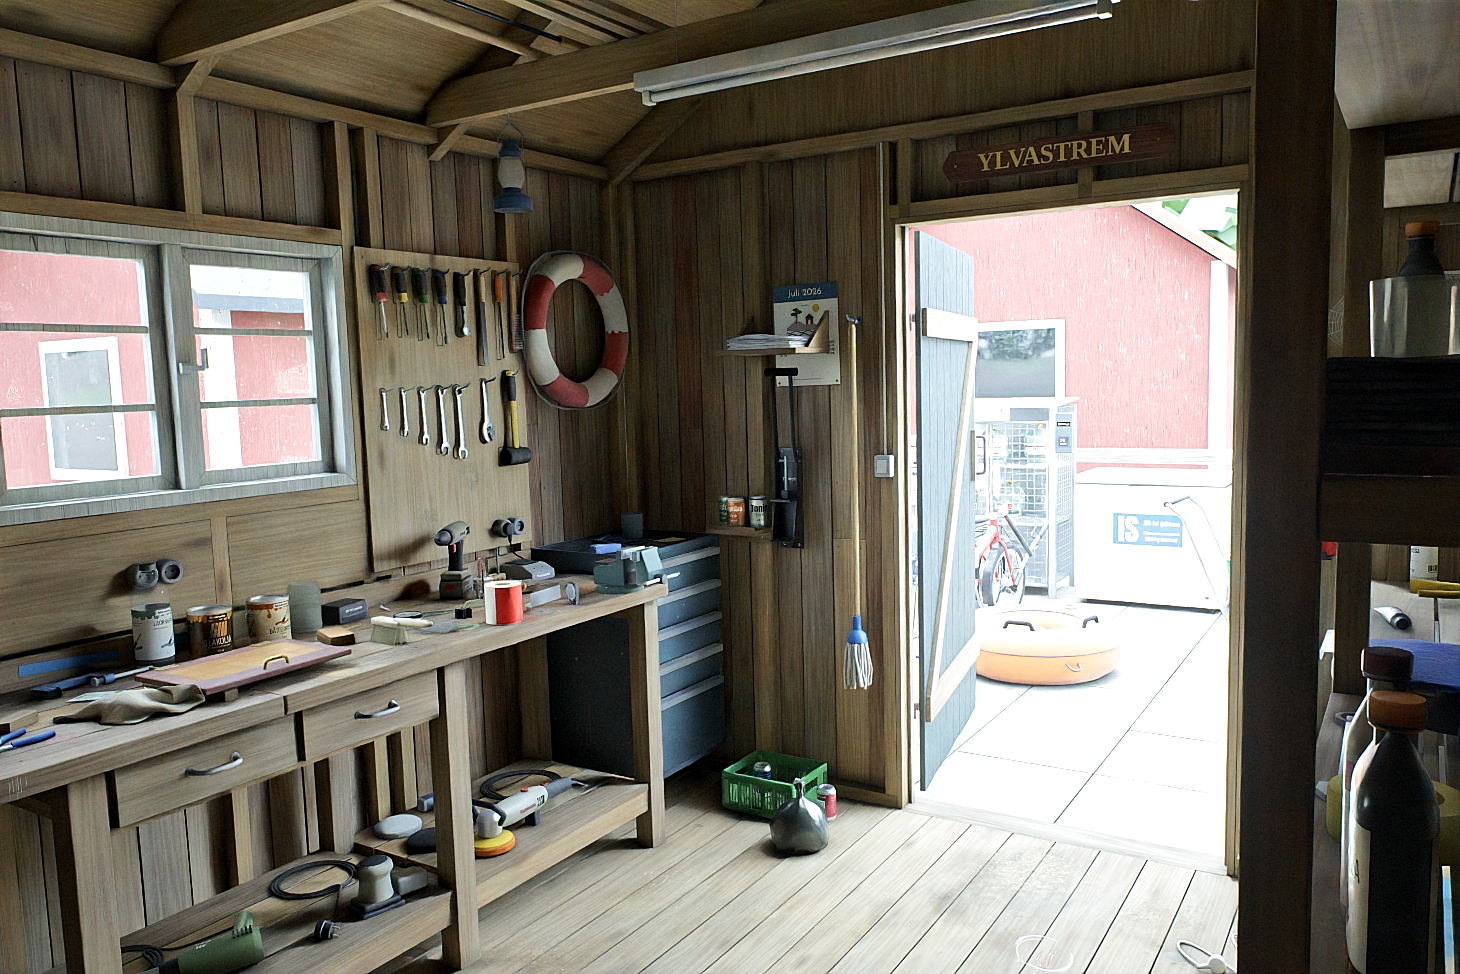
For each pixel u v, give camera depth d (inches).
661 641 150.90
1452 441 29.14
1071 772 164.10
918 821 147.80
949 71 139.94
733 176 157.93
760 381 156.94
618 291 162.85
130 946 102.40
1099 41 129.93
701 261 162.32
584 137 158.25
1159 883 128.16
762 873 133.62
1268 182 28.51
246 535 116.18
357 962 102.68
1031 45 134.17
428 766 141.12
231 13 99.66
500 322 145.15
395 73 126.94
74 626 101.58
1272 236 28.59
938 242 159.46
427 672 108.32
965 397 177.84
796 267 154.01
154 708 87.43
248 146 117.05
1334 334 119.72
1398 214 91.89
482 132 145.39
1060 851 137.39
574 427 163.36
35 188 99.29
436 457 137.50
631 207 167.43
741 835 144.83
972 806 152.35
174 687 89.55
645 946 117.20
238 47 102.16
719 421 163.55
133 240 106.03
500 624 117.52
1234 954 112.37
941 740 166.39
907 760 152.72
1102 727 184.13
